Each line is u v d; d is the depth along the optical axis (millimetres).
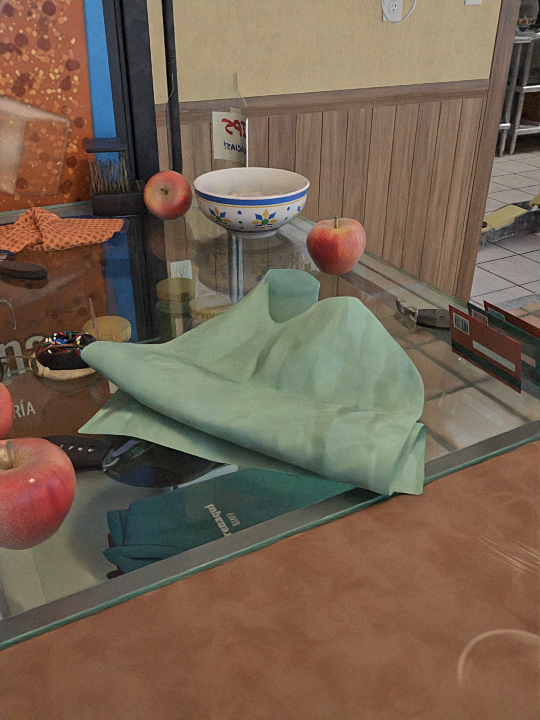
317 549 415
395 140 2227
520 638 360
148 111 1072
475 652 352
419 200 2394
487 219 3614
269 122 1982
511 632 363
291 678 339
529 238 3661
